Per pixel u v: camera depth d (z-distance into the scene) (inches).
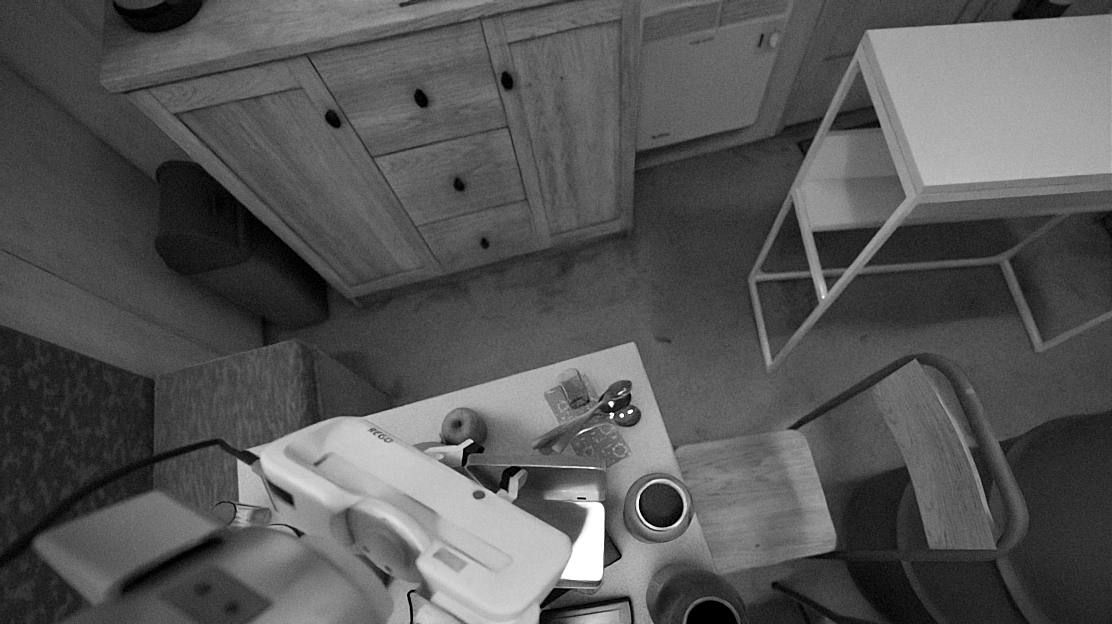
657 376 58.43
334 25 32.63
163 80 31.94
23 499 28.49
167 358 45.01
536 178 49.83
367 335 60.55
